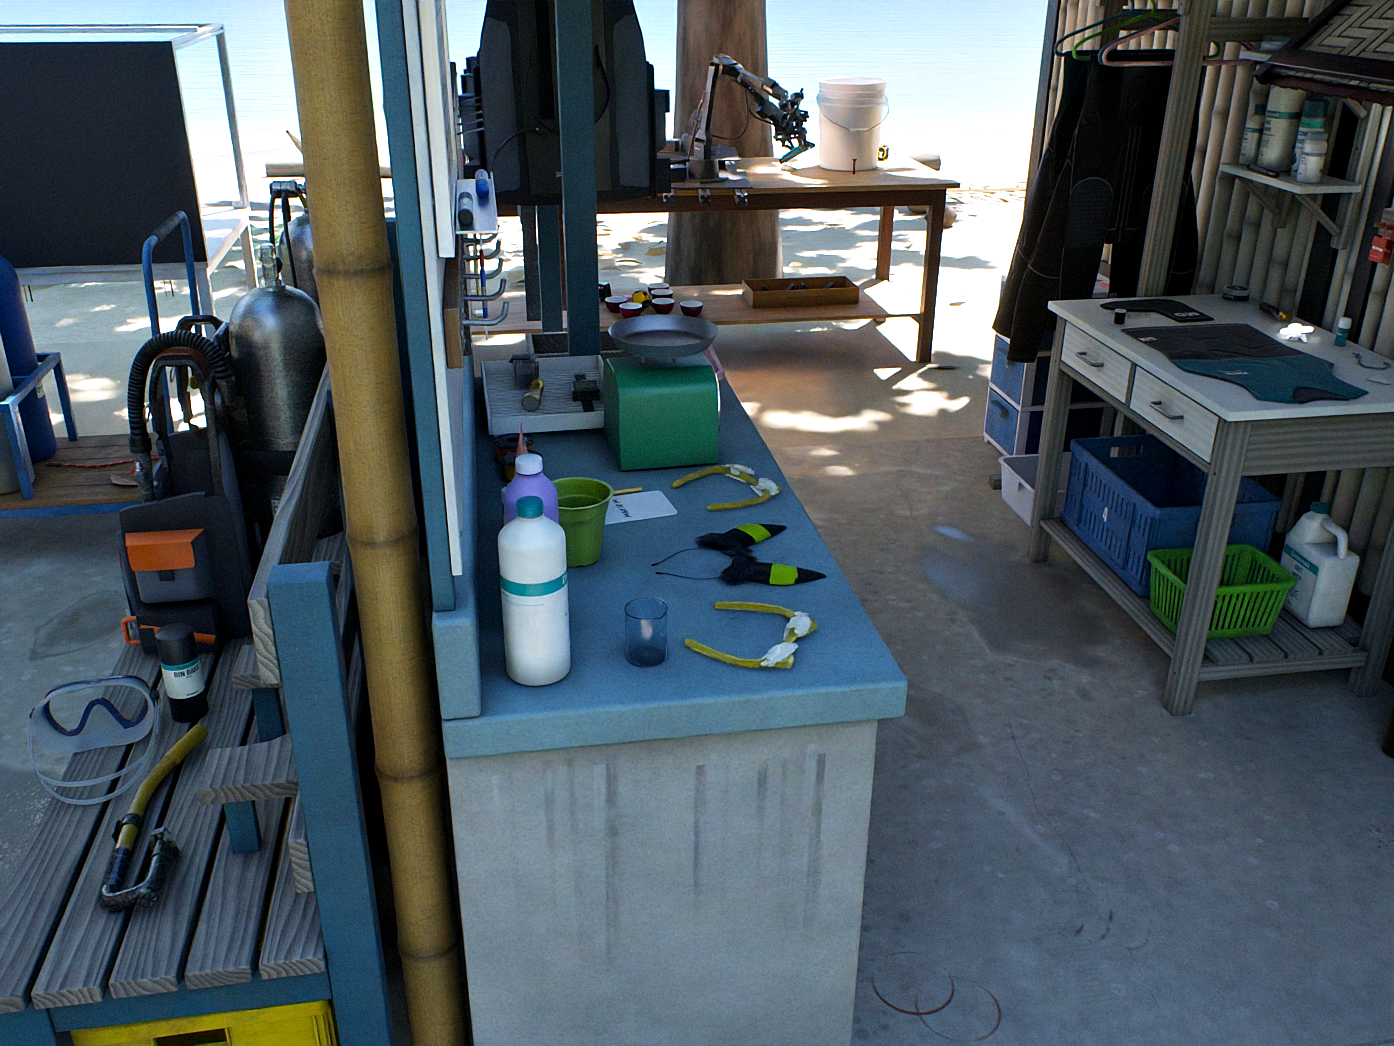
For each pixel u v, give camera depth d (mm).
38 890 1788
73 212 3877
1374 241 2978
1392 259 3054
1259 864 2516
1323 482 3354
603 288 5594
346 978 1716
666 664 1627
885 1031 2124
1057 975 2241
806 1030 1862
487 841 1614
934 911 2388
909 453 4541
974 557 3772
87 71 3719
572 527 1835
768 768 1641
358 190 1356
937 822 2631
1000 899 2419
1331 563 3005
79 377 5283
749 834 1683
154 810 1954
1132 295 3755
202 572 2327
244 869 1831
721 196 5076
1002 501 4153
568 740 1545
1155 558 3088
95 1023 1682
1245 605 2998
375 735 1676
